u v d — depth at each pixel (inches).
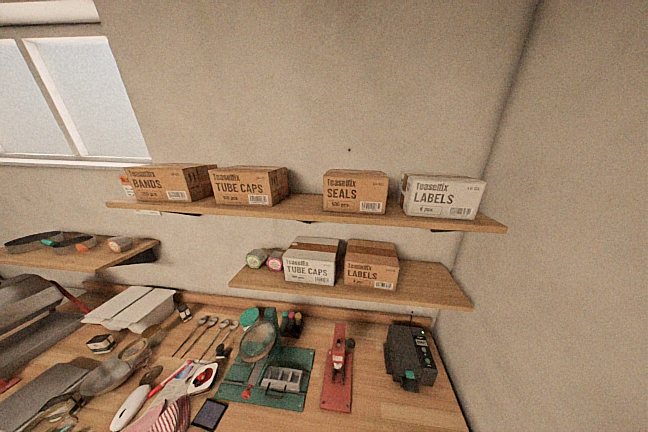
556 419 14.42
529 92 18.29
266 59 22.01
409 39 19.94
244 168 21.82
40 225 36.67
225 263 35.35
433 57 20.30
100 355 29.57
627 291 11.11
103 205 33.07
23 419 21.54
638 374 10.52
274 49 21.55
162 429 21.16
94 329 33.59
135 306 33.14
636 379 10.58
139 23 21.96
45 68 29.90
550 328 15.21
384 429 22.65
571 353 13.70
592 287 12.72
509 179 20.10
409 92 21.77
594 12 13.46
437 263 29.79
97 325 34.33
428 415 23.95
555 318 14.89
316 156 25.77
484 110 21.67
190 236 33.70
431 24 19.29
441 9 18.78
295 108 23.71
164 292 36.41
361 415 23.77
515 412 17.88
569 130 14.64
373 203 19.33
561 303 14.52
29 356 28.48
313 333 34.00
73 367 26.59
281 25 20.63
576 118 14.21
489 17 18.63
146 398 24.63
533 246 17.02
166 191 21.50
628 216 11.24
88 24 26.00
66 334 32.14
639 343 10.54
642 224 10.68
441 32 19.45
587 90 13.62
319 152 25.52
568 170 14.55
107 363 27.22
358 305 35.91
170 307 36.51
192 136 26.53
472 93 21.17
